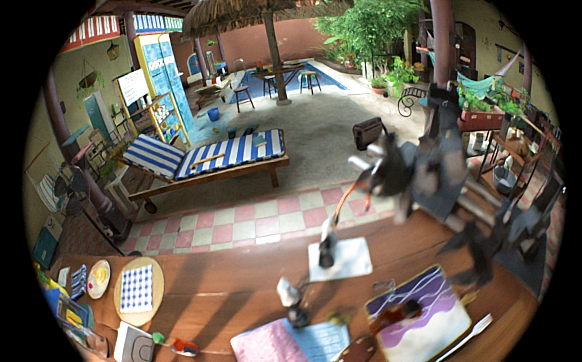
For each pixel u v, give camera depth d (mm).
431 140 637
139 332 373
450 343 307
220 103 4827
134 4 1470
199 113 4566
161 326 461
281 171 2254
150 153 1884
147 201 1959
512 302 280
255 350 398
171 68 3007
